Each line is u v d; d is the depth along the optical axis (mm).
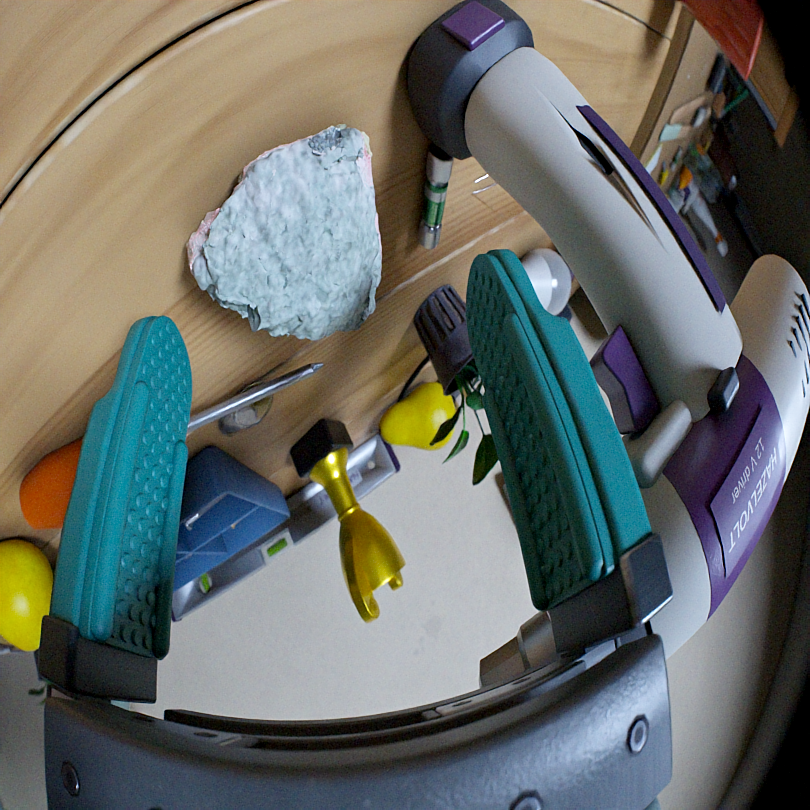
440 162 134
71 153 64
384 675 442
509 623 440
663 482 53
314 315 116
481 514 497
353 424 381
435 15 86
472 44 78
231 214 95
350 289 122
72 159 65
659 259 56
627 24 96
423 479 524
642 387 64
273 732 56
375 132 120
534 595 59
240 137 95
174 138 83
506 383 76
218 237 97
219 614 490
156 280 116
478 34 77
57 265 83
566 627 52
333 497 310
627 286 65
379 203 153
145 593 64
